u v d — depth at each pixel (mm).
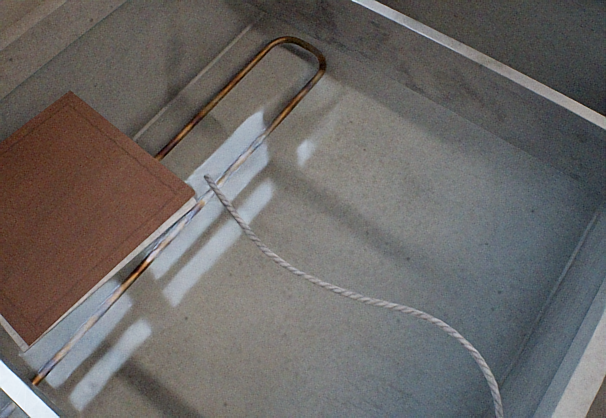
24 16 504
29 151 481
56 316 408
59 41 533
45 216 449
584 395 338
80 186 463
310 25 559
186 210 453
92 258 431
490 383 383
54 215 450
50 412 321
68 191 461
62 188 462
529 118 472
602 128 426
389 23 487
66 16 524
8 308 411
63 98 510
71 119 498
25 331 402
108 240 439
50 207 453
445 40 469
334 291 417
